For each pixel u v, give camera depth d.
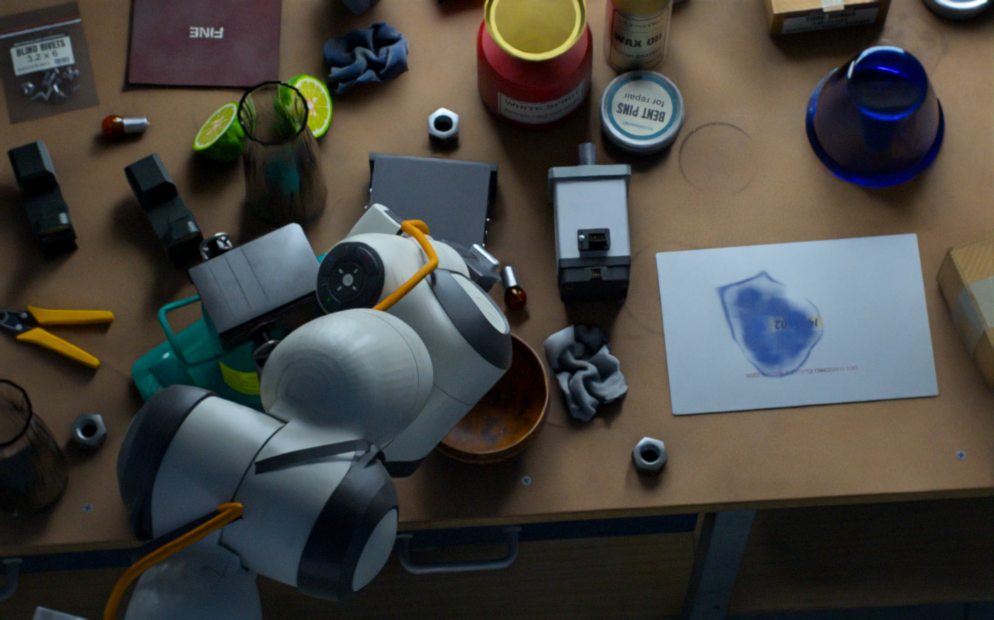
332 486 2.166
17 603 3.480
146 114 2.975
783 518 3.515
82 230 2.932
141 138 2.966
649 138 2.935
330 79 2.974
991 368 2.824
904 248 2.924
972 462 2.850
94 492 2.839
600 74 2.990
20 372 2.881
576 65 2.883
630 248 2.925
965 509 3.519
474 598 3.482
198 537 2.152
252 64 2.985
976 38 3.003
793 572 3.493
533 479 2.844
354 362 2.221
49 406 2.869
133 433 2.193
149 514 2.191
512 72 2.879
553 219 2.936
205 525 2.151
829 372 2.879
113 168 2.954
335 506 2.154
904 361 2.883
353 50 2.981
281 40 3.003
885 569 3.494
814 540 3.506
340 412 2.216
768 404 2.868
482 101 2.980
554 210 2.905
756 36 3.004
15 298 2.907
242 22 3.000
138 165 2.902
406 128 2.970
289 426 2.205
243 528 2.165
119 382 2.877
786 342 2.890
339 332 2.240
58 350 2.878
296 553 2.160
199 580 2.165
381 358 2.250
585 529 3.000
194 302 2.698
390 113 2.975
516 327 2.897
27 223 2.934
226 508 2.154
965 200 2.943
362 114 2.975
